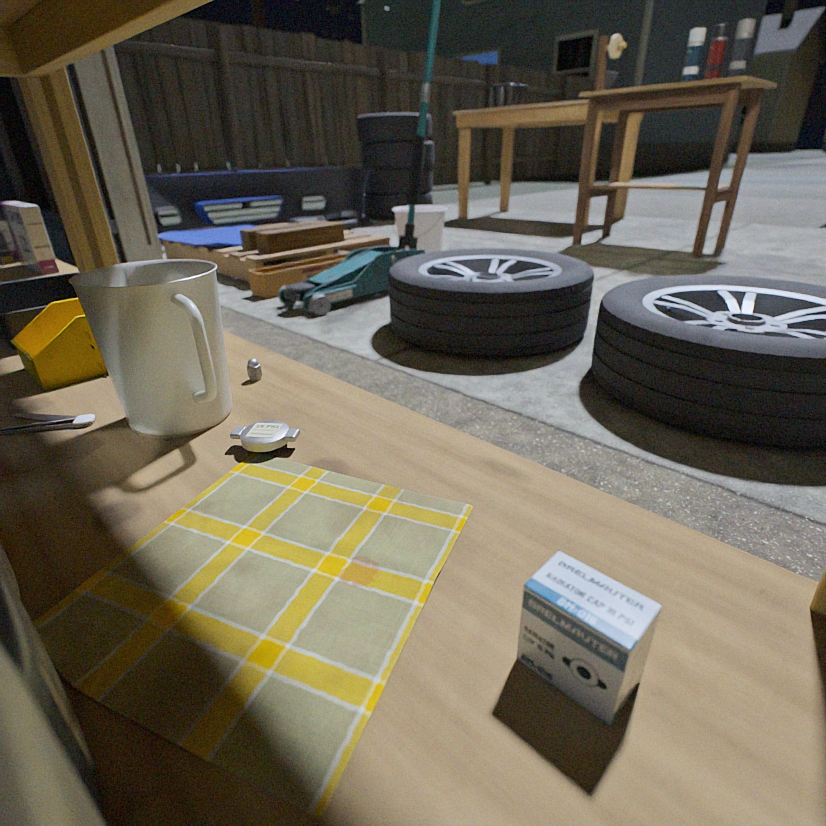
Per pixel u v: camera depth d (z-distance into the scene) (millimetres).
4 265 1767
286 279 2107
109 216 2122
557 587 321
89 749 296
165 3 656
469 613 391
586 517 490
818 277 2186
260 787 285
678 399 1003
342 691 335
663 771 289
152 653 363
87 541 475
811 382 883
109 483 560
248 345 959
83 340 808
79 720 323
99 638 376
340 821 271
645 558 439
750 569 425
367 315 1828
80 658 360
